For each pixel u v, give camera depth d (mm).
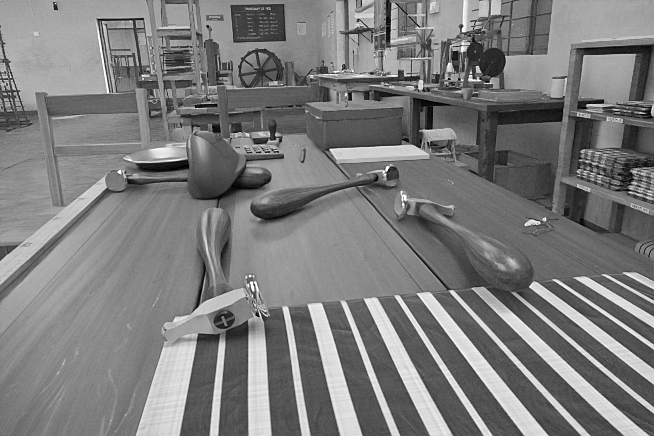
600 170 2020
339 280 447
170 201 726
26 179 4453
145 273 474
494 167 2541
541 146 2935
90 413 283
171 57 4331
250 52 9784
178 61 4382
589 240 523
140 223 627
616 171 1920
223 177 728
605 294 396
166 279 459
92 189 780
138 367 325
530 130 3038
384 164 938
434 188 752
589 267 457
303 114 9347
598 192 1961
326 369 311
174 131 4645
